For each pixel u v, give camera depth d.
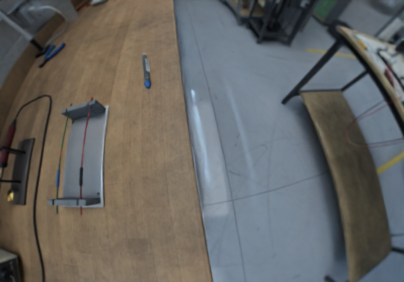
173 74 0.273
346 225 0.673
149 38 0.326
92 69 0.293
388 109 1.290
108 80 0.275
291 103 1.286
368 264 0.524
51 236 0.159
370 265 0.517
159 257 0.160
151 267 0.154
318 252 0.786
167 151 0.216
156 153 0.215
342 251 0.755
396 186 0.892
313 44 1.714
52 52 0.354
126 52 0.308
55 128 0.236
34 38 0.329
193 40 1.647
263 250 0.839
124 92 0.260
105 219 0.178
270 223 0.912
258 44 1.627
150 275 0.149
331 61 1.581
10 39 0.241
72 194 0.185
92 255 0.155
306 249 0.809
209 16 1.912
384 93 0.377
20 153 0.198
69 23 0.440
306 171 1.042
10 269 0.098
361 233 0.631
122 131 0.230
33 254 0.140
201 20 1.858
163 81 0.266
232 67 1.454
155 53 0.300
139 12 0.399
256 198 0.987
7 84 0.251
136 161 0.211
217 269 0.802
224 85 1.360
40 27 0.356
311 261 0.765
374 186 0.749
